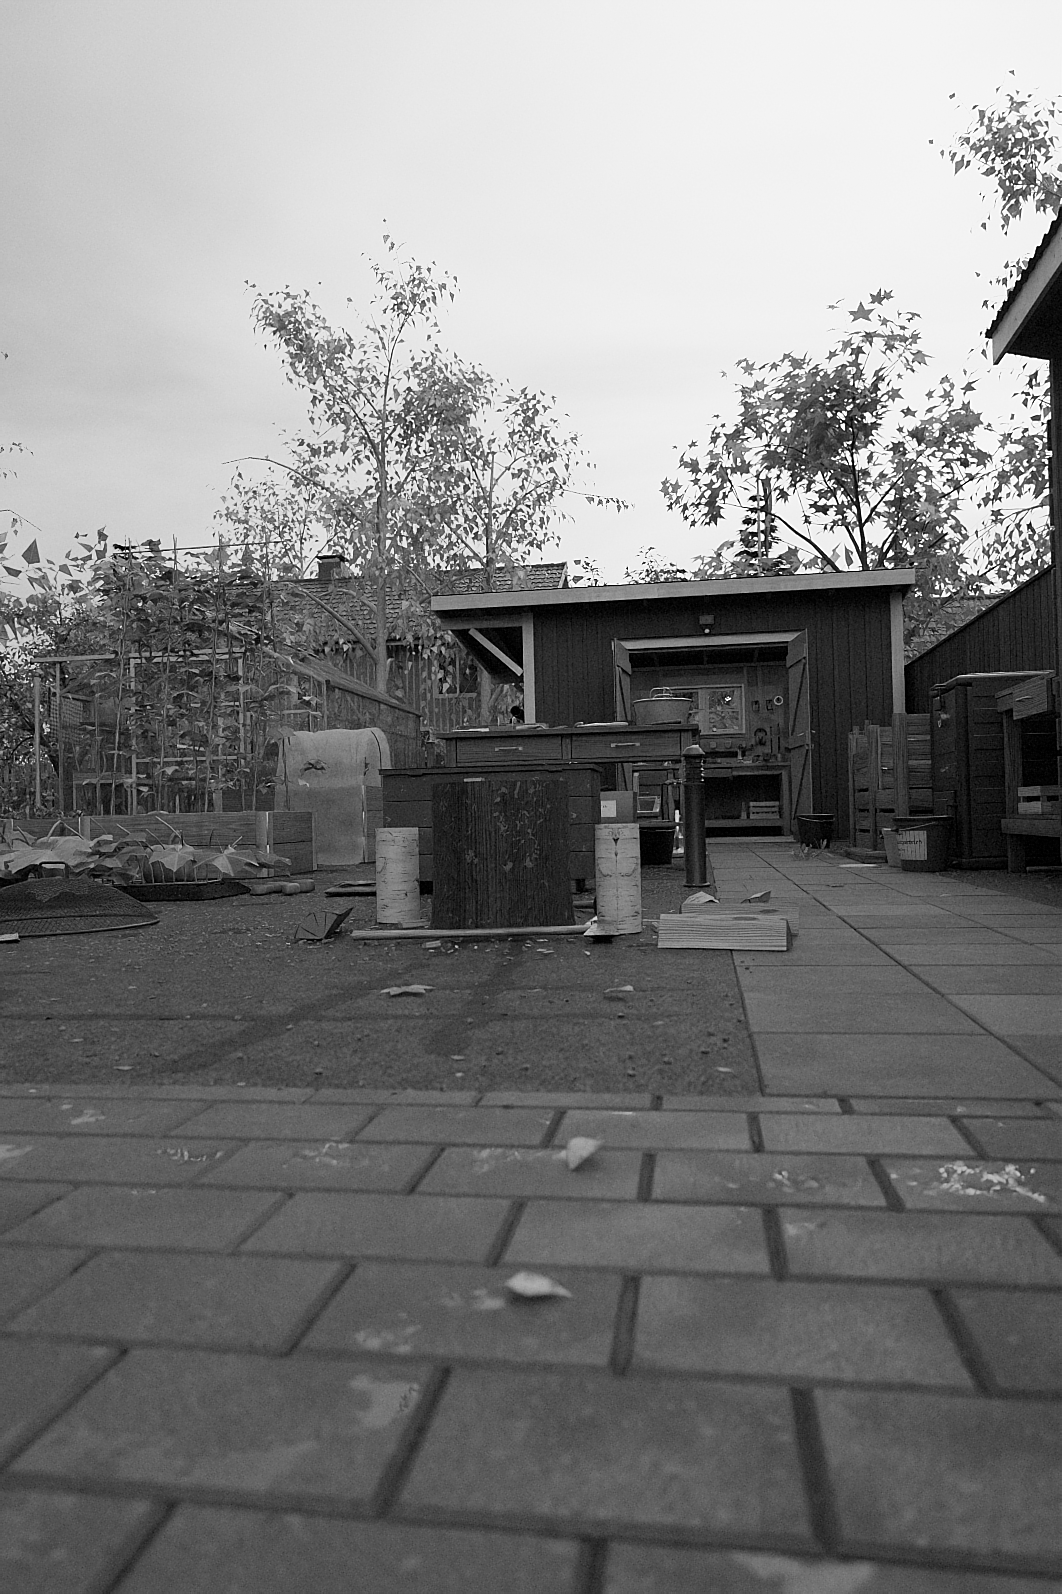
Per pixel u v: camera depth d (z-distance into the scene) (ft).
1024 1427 1.850
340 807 26.224
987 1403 1.927
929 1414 1.897
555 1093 4.142
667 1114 3.819
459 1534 1.614
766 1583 1.497
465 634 39.636
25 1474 1.791
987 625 25.272
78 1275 2.578
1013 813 16.981
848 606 34.198
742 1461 1.774
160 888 15.254
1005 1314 2.263
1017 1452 1.779
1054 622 13.091
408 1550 1.581
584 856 14.441
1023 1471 1.728
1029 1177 3.100
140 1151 3.542
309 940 9.791
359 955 8.562
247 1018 5.922
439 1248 2.682
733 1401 1.955
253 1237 2.782
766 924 8.234
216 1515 1.671
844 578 33.334
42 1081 4.611
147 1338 2.252
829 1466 1.754
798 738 32.882
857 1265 2.520
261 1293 2.452
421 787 14.820
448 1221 2.860
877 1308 2.306
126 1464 1.807
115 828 20.799
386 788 14.900
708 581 34.007
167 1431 1.902
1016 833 16.360
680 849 25.148
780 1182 3.095
